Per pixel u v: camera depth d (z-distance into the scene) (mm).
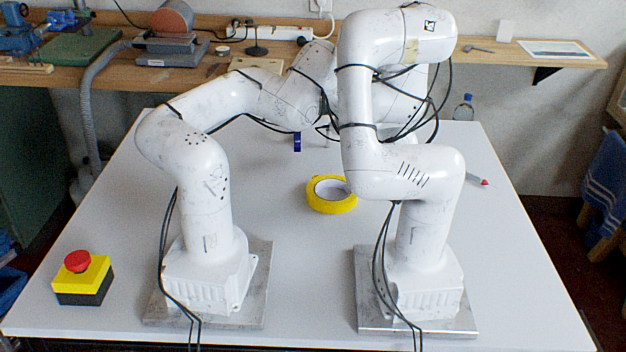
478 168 1173
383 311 786
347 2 1829
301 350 802
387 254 795
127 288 834
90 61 1560
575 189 2300
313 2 1825
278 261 899
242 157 1178
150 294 826
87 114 1486
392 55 685
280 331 774
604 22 1841
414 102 815
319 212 1018
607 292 1984
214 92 801
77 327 767
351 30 667
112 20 1879
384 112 818
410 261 760
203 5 1854
